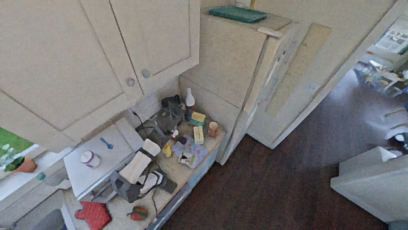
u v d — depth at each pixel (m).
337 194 1.462
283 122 1.535
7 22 0.172
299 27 0.888
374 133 2.215
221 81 0.816
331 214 1.307
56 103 0.301
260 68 0.592
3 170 0.422
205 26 0.642
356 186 1.271
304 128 2.232
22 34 0.195
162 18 0.440
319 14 0.759
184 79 1.073
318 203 1.400
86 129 0.404
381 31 0.592
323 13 0.742
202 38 0.704
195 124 1.078
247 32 0.527
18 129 0.246
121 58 0.394
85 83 0.344
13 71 0.206
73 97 0.332
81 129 0.389
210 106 1.060
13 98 0.222
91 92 0.371
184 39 0.588
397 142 2.071
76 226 0.552
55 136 0.326
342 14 0.679
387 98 3.204
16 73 0.211
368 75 3.969
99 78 0.372
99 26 0.296
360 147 1.976
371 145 2.010
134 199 0.434
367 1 0.573
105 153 0.620
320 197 1.447
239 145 1.962
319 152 1.902
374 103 2.956
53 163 0.562
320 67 0.947
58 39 0.246
